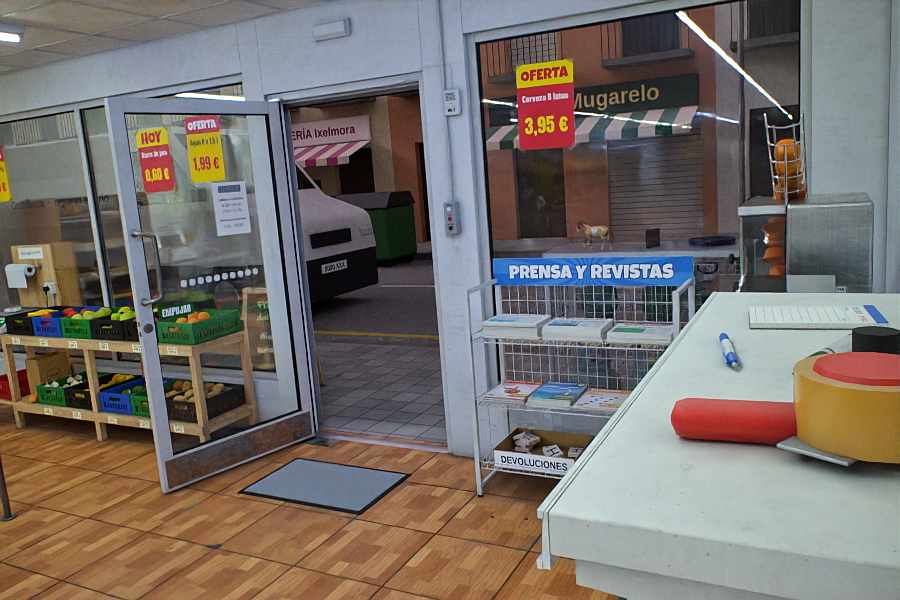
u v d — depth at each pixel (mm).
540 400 3424
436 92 3827
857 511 435
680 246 3725
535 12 3511
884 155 2960
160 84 4716
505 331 3486
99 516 3733
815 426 499
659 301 3737
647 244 3748
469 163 3812
